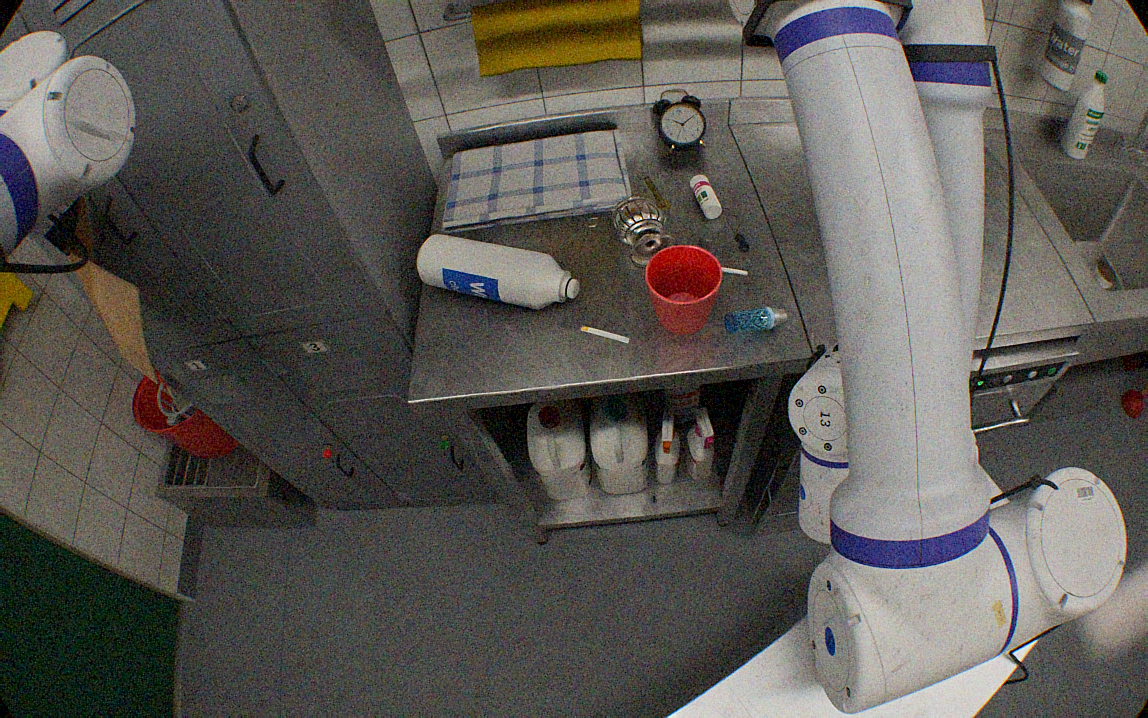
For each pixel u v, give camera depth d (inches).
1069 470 16.74
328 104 28.42
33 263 41.55
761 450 52.69
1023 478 58.06
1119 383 61.20
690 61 40.08
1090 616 45.85
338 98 29.69
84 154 10.09
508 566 63.14
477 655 57.88
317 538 67.31
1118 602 45.24
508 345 35.14
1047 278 32.53
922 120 15.06
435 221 42.14
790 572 58.36
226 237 29.17
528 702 54.50
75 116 9.50
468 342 35.66
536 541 62.03
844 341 17.45
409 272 40.99
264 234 29.42
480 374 34.29
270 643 60.00
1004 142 41.03
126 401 57.35
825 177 16.51
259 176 24.49
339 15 29.12
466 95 41.97
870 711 22.61
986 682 21.70
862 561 16.66
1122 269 43.72
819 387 22.85
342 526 67.89
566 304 36.23
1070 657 44.07
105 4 15.39
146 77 19.44
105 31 16.55
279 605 62.74
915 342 15.34
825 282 34.70
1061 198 42.95
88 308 51.16
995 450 60.91
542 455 51.63
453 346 35.65
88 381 50.64
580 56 36.63
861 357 16.69
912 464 15.79
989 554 16.15
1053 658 44.87
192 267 30.78
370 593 62.86
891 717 22.15
